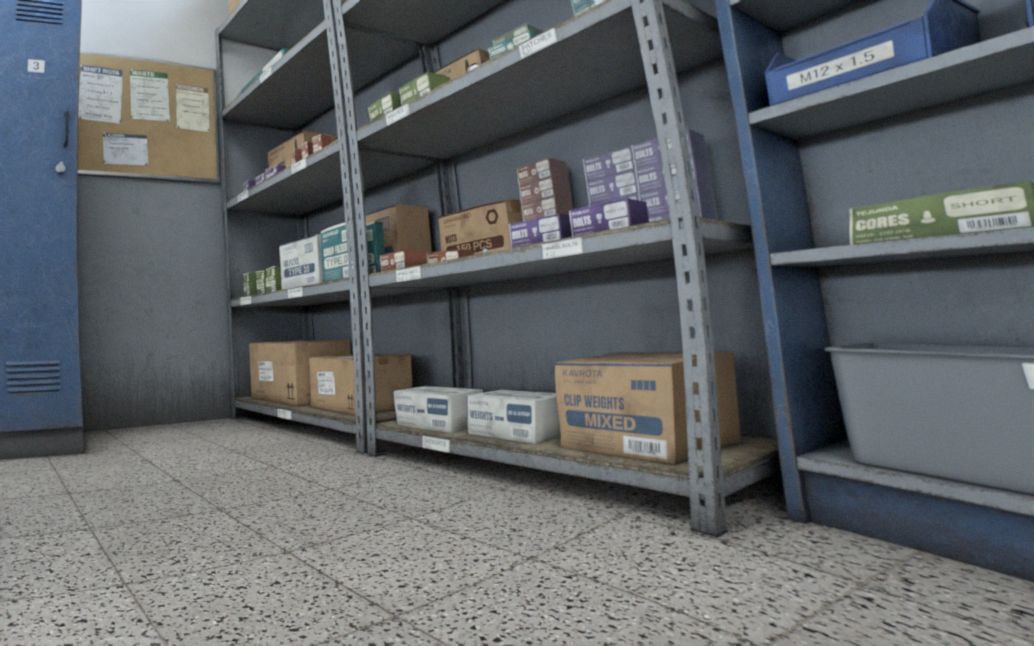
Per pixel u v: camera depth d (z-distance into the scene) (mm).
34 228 1859
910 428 732
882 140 882
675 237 851
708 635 546
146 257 2553
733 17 895
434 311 2042
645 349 1281
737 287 1080
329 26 1851
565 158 1504
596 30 996
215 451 1882
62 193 1909
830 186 932
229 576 859
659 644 536
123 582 842
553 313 1559
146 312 2528
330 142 2051
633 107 1293
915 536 734
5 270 1808
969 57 690
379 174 2140
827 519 800
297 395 2232
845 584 643
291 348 2263
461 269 1354
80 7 1993
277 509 1210
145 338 2514
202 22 2791
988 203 693
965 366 696
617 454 999
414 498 1205
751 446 953
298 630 668
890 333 874
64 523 1140
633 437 967
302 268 2152
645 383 950
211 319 2650
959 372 700
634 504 962
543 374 1588
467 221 1712
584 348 1456
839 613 585
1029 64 722
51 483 1481
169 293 2580
